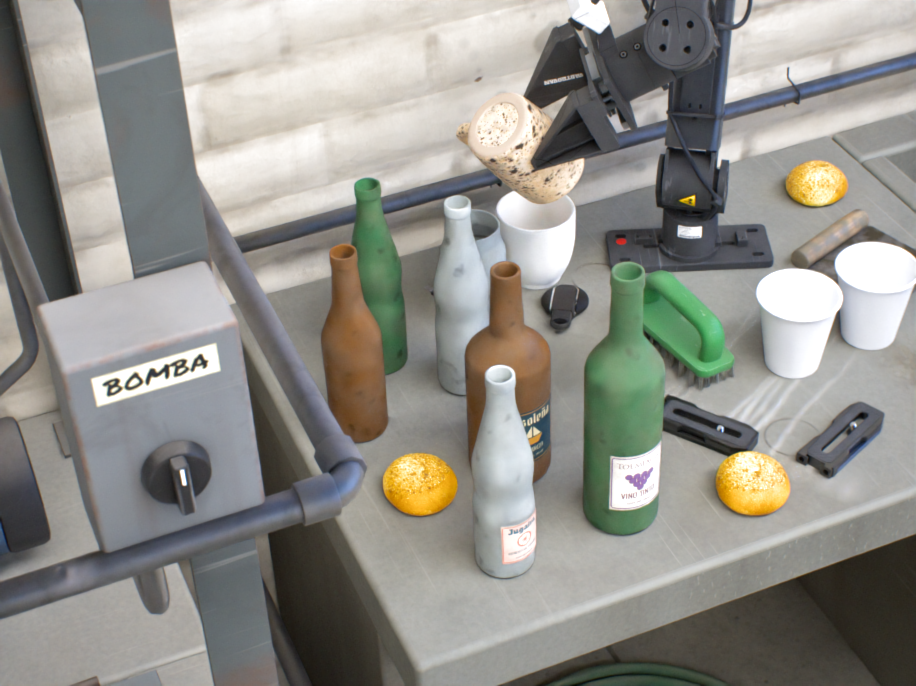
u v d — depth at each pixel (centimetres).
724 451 176.5
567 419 181.7
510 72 198.0
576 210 211.2
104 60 89.0
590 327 193.5
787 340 181.0
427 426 181.8
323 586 195.4
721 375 186.2
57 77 175.3
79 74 176.0
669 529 168.7
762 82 213.7
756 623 265.4
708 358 181.9
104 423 94.5
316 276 203.5
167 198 95.5
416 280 201.5
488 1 190.6
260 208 195.3
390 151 197.1
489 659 159.9
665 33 157.5
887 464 174.5
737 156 219.3
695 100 190.5
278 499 103.0
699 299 196.6
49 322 94.6
